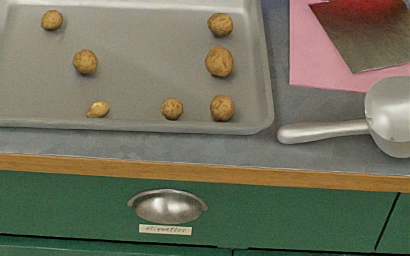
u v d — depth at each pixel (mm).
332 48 1129
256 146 1003
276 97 1061
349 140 1022
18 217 1108
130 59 1084
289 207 1087
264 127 986
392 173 992
